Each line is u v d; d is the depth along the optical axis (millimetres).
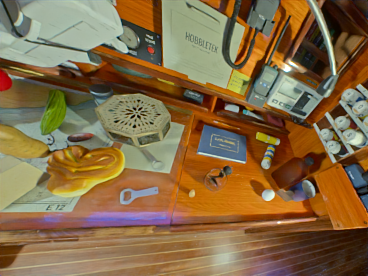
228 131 622
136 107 423
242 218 442
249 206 477
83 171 293
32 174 255
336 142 411
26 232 225
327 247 1469
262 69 421
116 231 278
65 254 691
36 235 228
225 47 352
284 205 546
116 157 340
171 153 458
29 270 615
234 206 453
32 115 339
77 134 343
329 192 456
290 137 837
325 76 537
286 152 756
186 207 388
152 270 806
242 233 1168
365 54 450
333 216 429
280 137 815
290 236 1351
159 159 429
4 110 319
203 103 679
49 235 235
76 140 341
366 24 371
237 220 431
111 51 351
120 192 337
